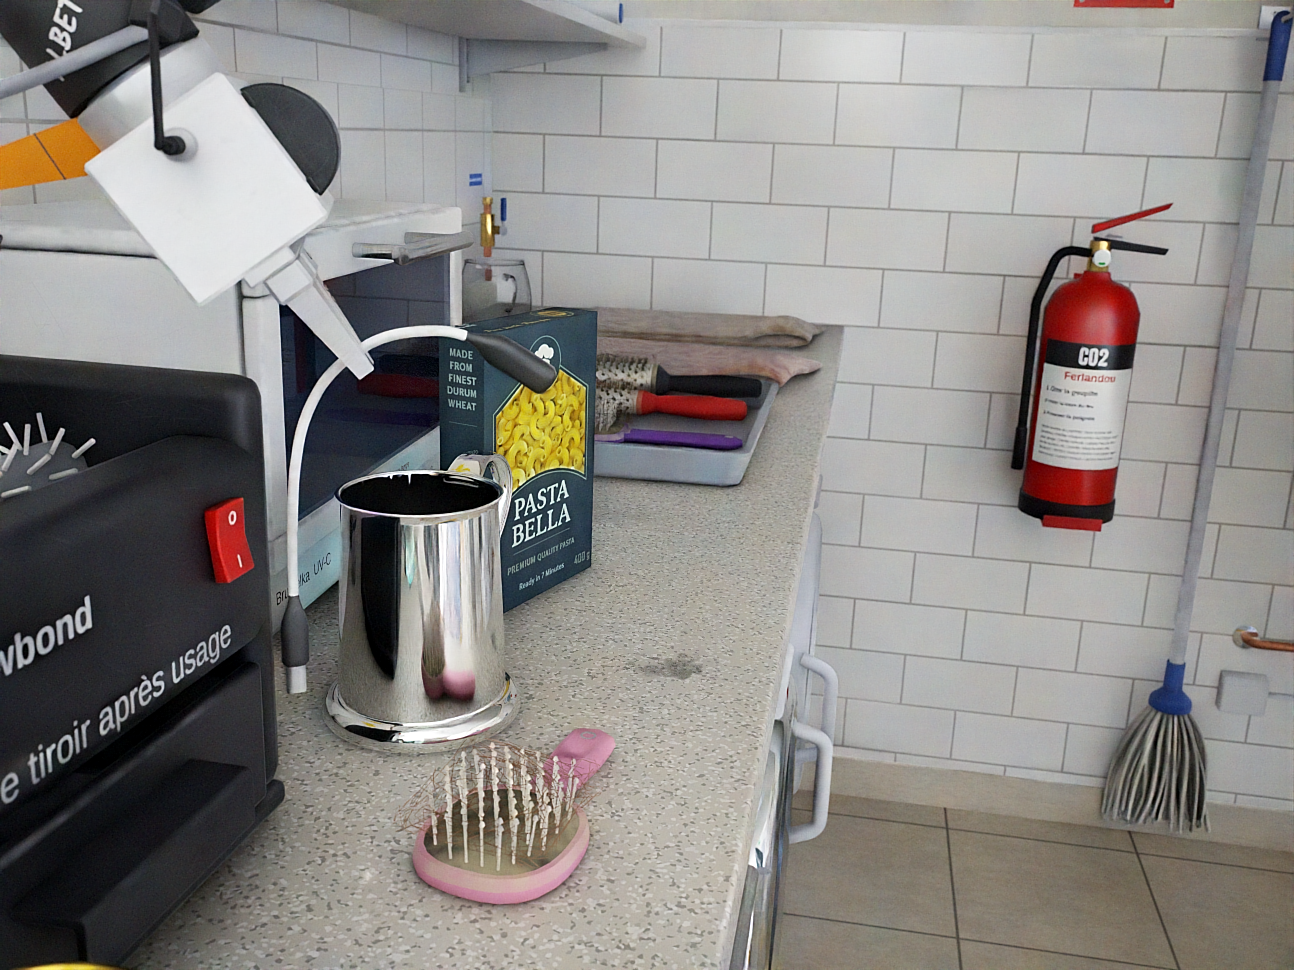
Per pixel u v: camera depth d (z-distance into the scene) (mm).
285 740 652
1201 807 2187
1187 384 2092
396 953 489
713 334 1916
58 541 406
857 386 2190
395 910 516
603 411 1259
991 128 2042
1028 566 2220
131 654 448
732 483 1145
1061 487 2007
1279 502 2116
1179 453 2123
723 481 1143
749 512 1074
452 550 629
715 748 660
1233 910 2087
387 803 596
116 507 435
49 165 446
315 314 474
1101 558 2193
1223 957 1965
